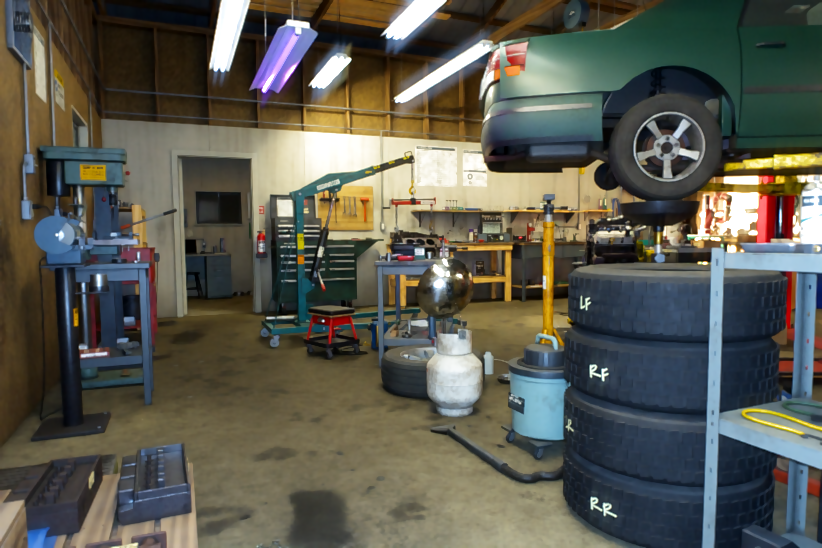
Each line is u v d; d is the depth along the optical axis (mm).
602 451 1724
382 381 3566
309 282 5313
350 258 7329
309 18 7154
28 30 3057
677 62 3378
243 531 1817
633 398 1655
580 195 9378
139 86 6780
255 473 2275
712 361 1395
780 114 3330
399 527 1837
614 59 3436
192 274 8992
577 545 1714
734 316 1555
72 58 4929
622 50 3435
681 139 3475
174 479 1776
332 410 3115
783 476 1872
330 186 5359
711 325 1394
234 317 6951
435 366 2961
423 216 8098
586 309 1779
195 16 7087
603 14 8157
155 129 6769
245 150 7202
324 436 2702
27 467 2151
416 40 8112
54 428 2777
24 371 2993
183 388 3605
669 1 3564
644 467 1632
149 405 3233
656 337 1615
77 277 3066
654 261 3019
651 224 2971
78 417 2827
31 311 3187
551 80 3507
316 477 2233
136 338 5494
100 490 1852
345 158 7735
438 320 5425
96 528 1603
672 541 1619
